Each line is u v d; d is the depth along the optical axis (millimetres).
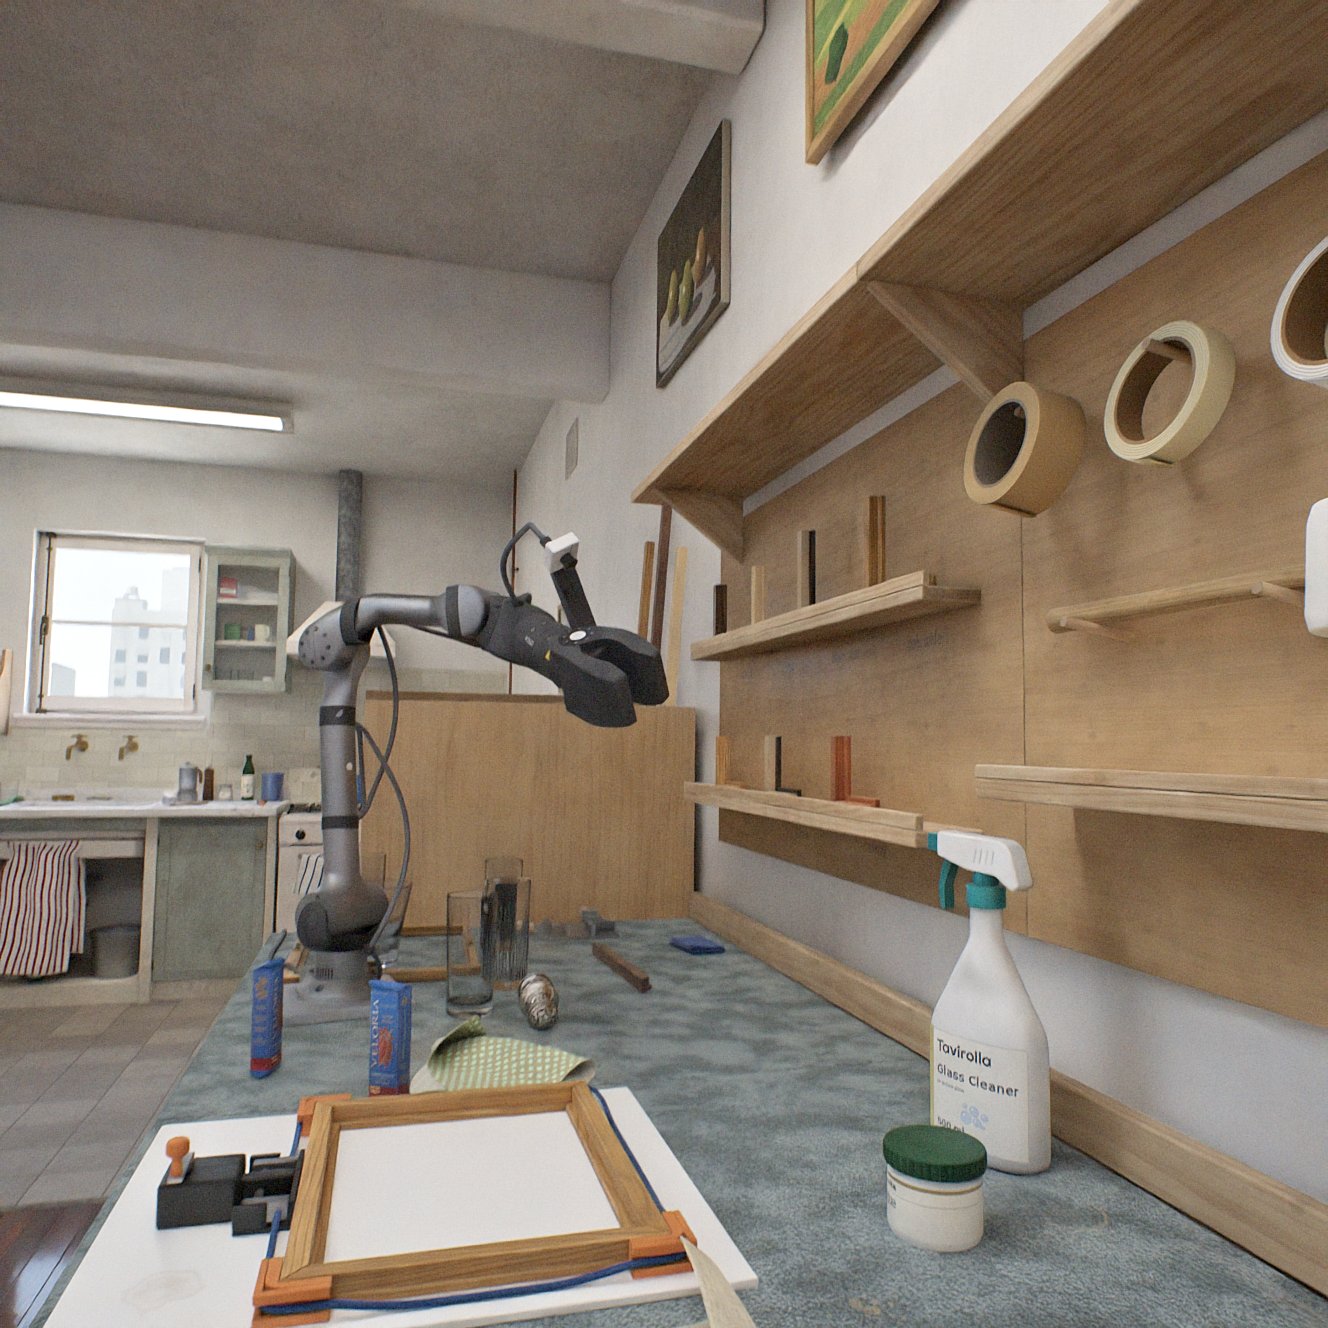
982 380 988
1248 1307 614
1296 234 701
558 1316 596
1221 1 601
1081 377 918
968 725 1080
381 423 4514
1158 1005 827
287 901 4660
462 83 2170
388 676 5410
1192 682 780
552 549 1063
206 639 4894
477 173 2514
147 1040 3929
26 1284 2172
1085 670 900
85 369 3893
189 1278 621
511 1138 846
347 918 1254
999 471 935
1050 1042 959
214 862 4604
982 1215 694
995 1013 820
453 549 5552
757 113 1850
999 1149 804
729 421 1396
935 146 1221
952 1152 696
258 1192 709
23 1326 2018
